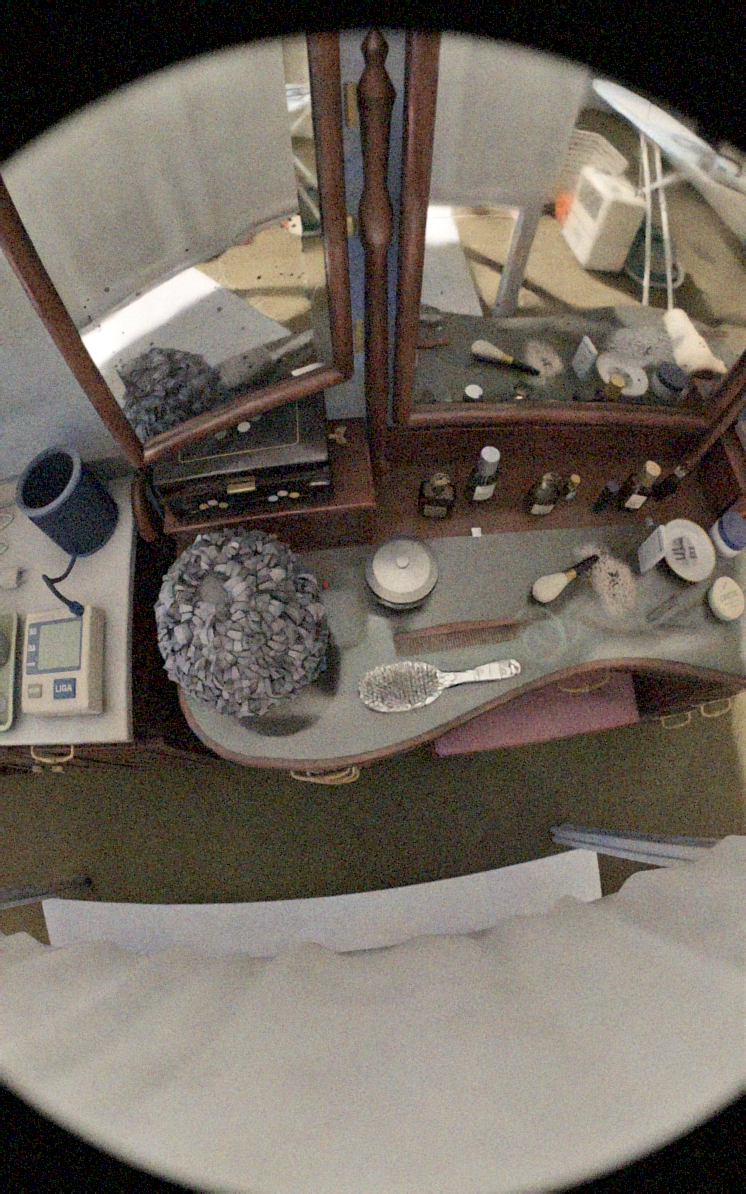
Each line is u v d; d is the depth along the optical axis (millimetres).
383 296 468
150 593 827
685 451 824
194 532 690
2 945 401
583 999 249
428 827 1376
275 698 573
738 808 1360
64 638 623
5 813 1351
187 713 712
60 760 720
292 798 1399
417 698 677
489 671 713
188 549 599
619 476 828
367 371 579
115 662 669
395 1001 331
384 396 621
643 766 1414
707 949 273
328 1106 187
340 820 1382
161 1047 237
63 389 567
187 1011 303
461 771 1421
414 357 561
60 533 640
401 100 283
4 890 899
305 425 598
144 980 357
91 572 708
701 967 226
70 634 625
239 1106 168
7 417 578
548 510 780
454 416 684
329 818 1383
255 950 1064
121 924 1068
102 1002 286
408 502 808
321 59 197
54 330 324
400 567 697
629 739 1439
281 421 601
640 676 1080
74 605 613
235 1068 208
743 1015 157
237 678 535
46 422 616
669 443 801
